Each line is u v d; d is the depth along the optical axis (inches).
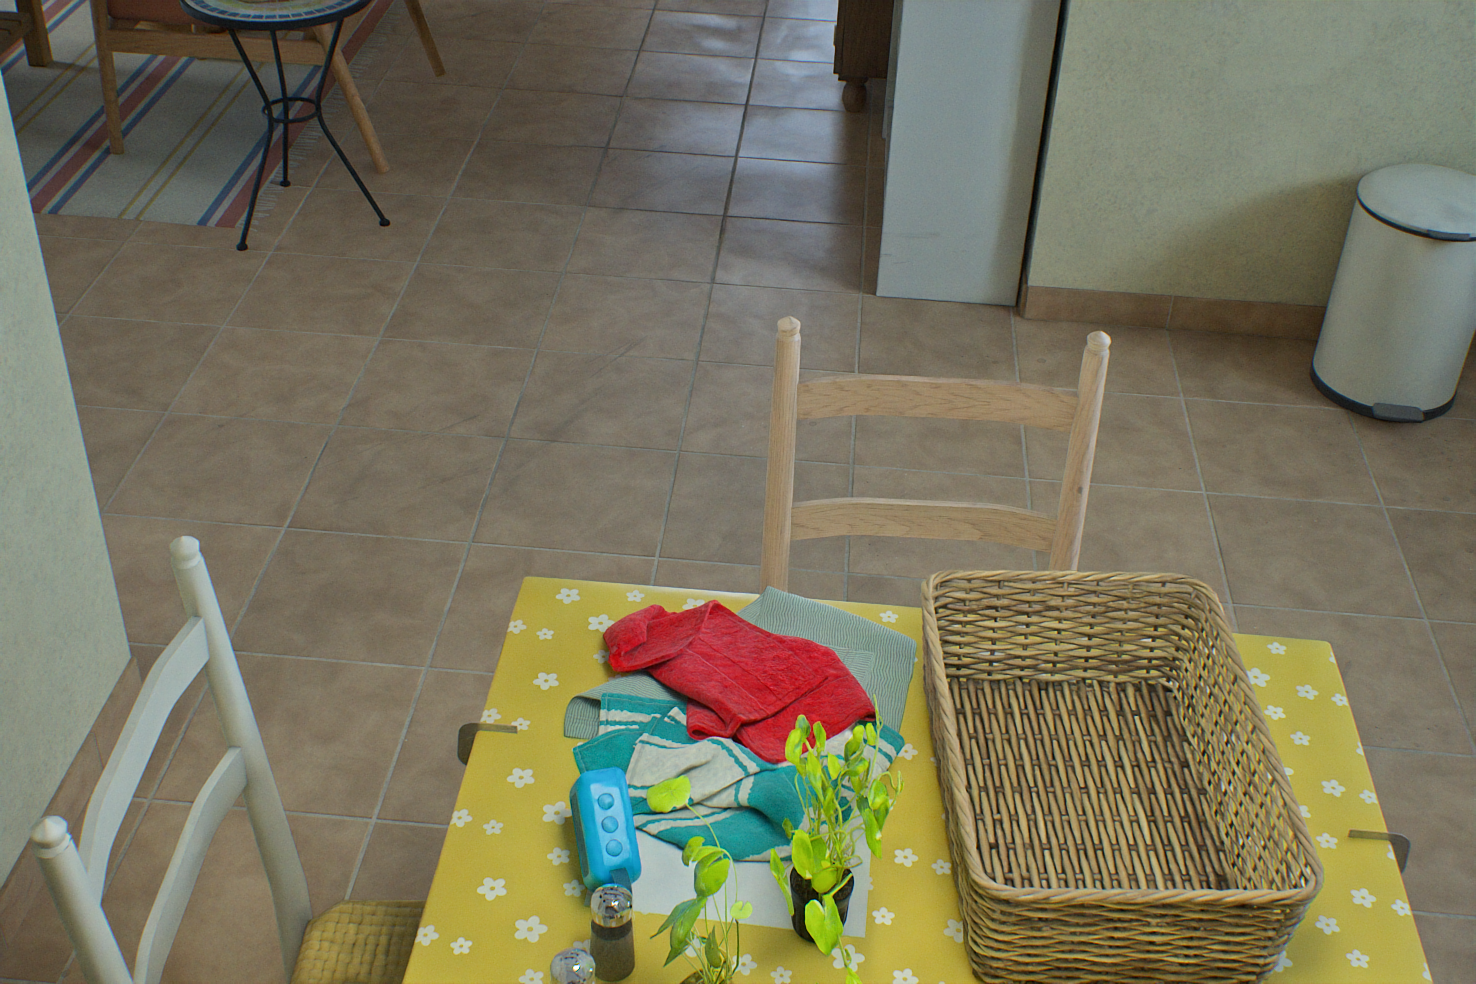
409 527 121.33
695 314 147.00
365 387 135.89
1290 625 115.90
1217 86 135.29
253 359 138.69
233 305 145.55
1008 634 64.81
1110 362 142.93
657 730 62.14
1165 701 65.22
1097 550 121.93
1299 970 55.37
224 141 171.29
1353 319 134.80
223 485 124.62
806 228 160.70
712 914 56.38
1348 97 134.90
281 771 101.66
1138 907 51.55
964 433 133.51
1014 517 79.40
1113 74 135.45
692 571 118.40
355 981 68.17
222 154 168.87
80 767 97.78
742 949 55.28
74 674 96.84
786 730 62.61
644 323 145.47
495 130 176.02
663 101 183.49
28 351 88.23
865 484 127.50
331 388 135.60
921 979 54.56
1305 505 127.27
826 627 67.34
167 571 116.43
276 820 67.94
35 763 92.76
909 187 144.40
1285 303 145.65
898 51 151.07
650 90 185.77
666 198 164.77
